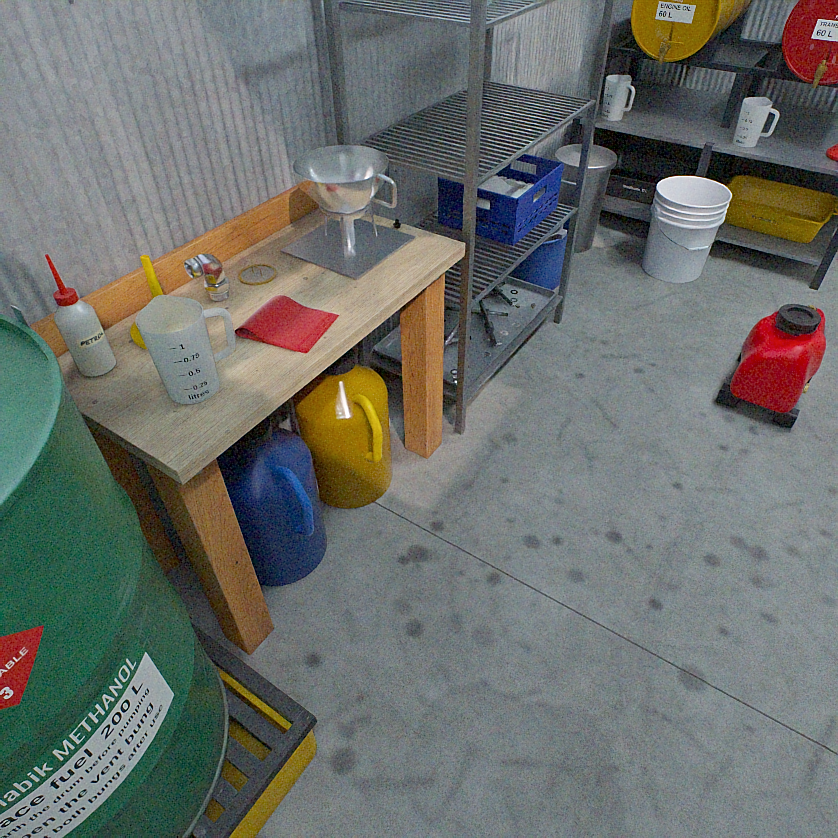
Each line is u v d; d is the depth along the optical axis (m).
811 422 2.171
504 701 1.498
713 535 1.836
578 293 2.768
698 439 2.117
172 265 1.415
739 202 3.124
